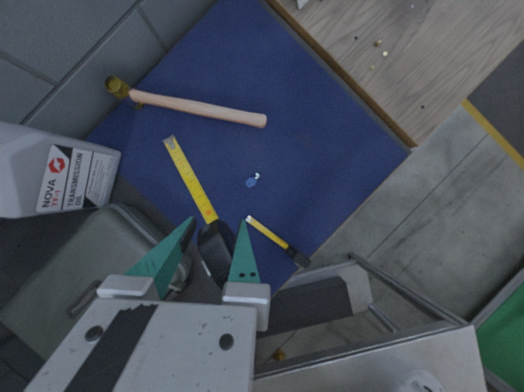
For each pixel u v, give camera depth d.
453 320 0.680
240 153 0.519
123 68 0.467
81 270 0.407
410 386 0.607
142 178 0.515
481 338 1.248
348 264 1.313
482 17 0.526
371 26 0.520
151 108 0.510
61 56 0.363
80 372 0.077
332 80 0.519
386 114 0.533
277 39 0.513
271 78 0.515
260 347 1.458
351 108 0.522
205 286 0.530
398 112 0.528
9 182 0.305
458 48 0.527
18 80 0.343
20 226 0.515
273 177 0.522
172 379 0.077
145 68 0.511
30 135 0.317
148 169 0.515
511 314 1.247
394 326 1.098
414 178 1.448
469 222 1.466
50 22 0.321
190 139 0.515
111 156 0.478
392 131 0.531
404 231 1.457
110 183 0.499
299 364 0.653
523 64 1.433
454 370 0.644
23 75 0.343
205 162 0.517
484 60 0.530
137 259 0.409
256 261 0.528
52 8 0.311
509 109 1.440
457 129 1.445
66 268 0.406
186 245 0.166
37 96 0.380
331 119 0.522
